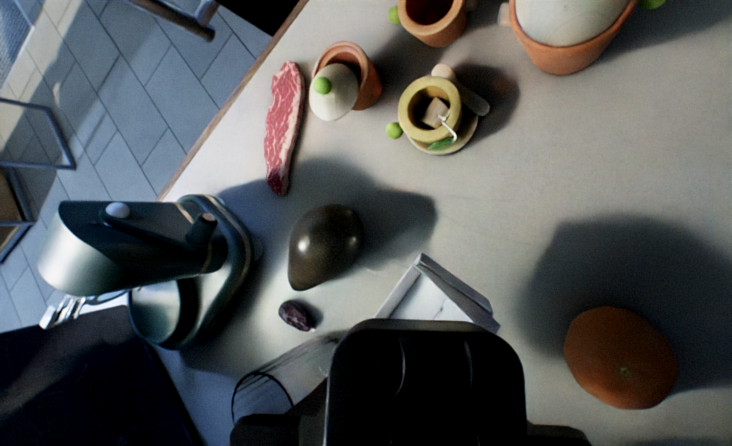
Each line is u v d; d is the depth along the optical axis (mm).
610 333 230
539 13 222
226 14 1704
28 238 2382
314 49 384
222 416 429
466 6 290
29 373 368
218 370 433
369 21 358
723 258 246
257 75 416
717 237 247
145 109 1934
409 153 339
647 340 225
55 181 2270
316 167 380
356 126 362
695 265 252
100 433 373
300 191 388
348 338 87
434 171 329
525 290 296
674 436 256
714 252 248
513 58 302
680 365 254
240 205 423
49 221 2290
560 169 287
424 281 228
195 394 448
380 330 88
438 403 84
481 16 314
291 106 383
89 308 540
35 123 2369
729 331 244
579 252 280
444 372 85
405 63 342
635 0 211
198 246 316
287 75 385
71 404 373
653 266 261
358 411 84
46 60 2325
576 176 282
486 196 310
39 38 2358
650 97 264
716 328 247
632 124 268
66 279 274
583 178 280
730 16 247
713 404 248
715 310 247
